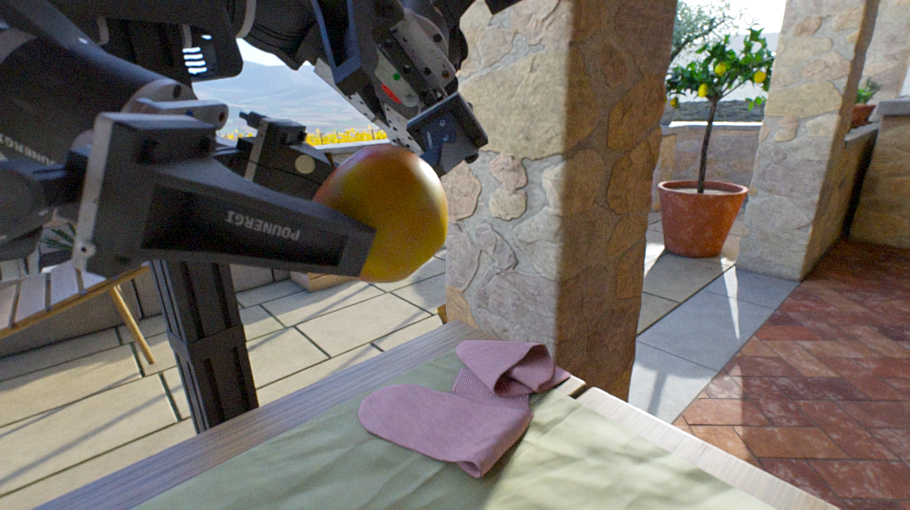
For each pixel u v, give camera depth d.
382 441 0.389
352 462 0.367
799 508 0.316
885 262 2.798
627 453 0.368
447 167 0.267
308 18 0.489
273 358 1.934
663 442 0.380
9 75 0.153
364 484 0.345
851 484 1.223
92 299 2.174
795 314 2.172
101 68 0.163
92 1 0.341
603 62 0.754
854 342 1.915
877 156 3.014
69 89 0.156
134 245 0.123
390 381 0.475
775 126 2.453
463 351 0.504
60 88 0.155
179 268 0.452
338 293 2.591
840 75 2.200
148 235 0.126
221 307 0.503
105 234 0.121
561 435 0.389
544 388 0.449
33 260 0.323
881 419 1.461
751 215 2.638
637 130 0.880
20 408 1.656
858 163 3.110
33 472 1.355
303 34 0.519
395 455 0.373
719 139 4.783
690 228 2.892
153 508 0.331
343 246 0.159
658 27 0.838
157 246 0.128
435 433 0.392
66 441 1.480
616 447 0.374
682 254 3.007
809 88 2.301
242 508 0.328
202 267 0.470
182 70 0.421
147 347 1.869
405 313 2.315
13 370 1.906
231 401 0.524
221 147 0.206
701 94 2.614
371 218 0.166
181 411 1.610
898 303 2.251
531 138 0.779
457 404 0.426
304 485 0.346
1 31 0.180
